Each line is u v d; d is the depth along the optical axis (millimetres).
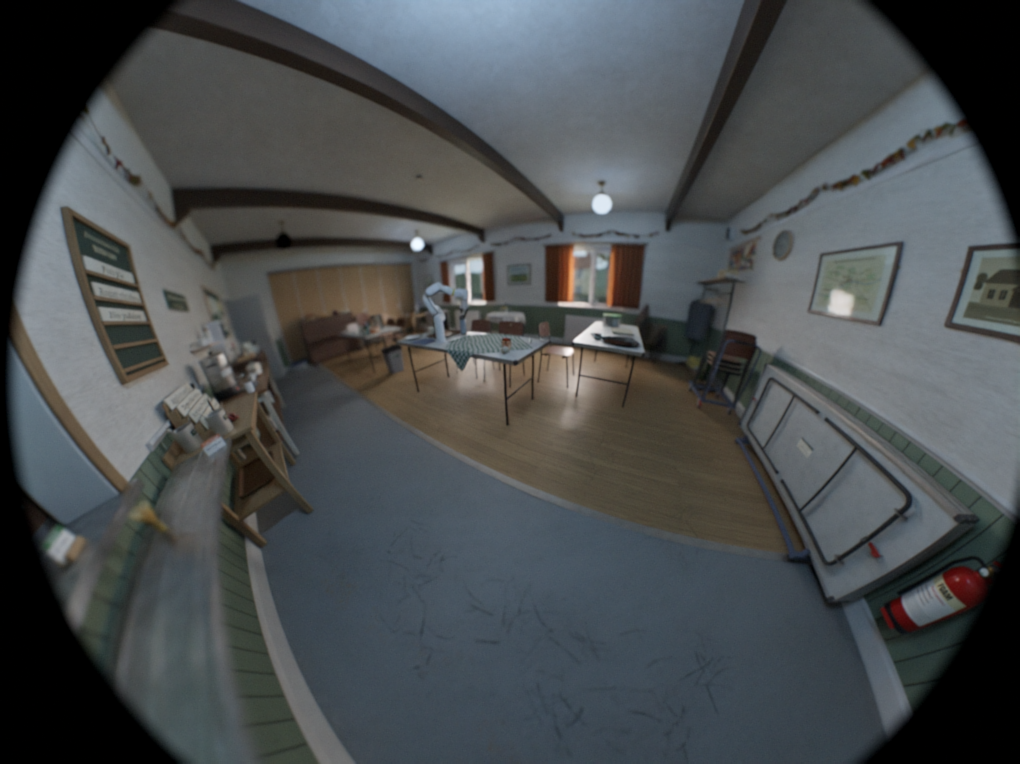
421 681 326
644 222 2979
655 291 3420
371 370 3428
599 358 3859
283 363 3381
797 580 373
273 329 3033
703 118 678
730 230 2041
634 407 2223
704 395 1982
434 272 5927
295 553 645
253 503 620
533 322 5008
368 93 501
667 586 639
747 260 1781
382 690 258
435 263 5765
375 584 654
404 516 1055
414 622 538
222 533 369
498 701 295
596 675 363
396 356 3204
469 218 3709
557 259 4057
